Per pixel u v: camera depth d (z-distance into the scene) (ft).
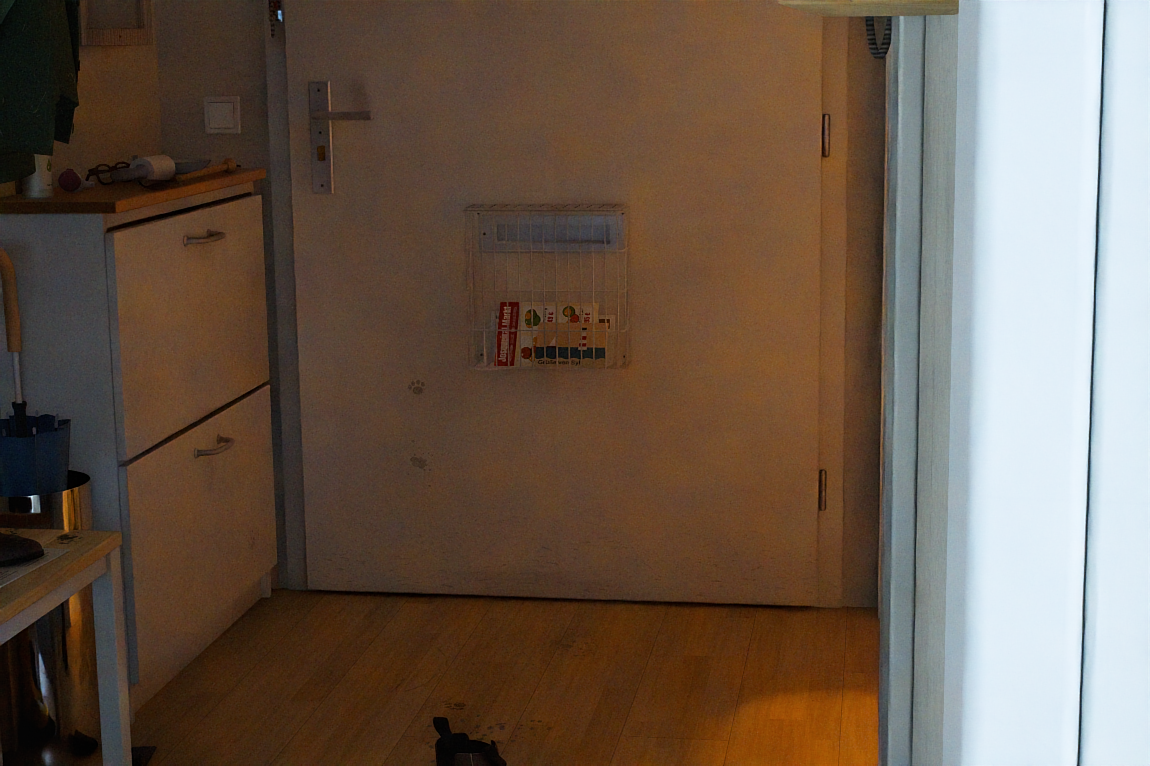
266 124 13.267
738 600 13.204
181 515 11.712
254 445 13.073
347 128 13.046
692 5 12.532
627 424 13.106
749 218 12.722
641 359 13.009
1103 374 0.807
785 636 12.584
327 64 12.989
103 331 10.719
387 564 13.565
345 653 12.362
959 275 0.931
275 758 10.569
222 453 12.433
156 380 11.273
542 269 13.006
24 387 10.856
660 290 12.903
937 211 2.965
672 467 13.109
